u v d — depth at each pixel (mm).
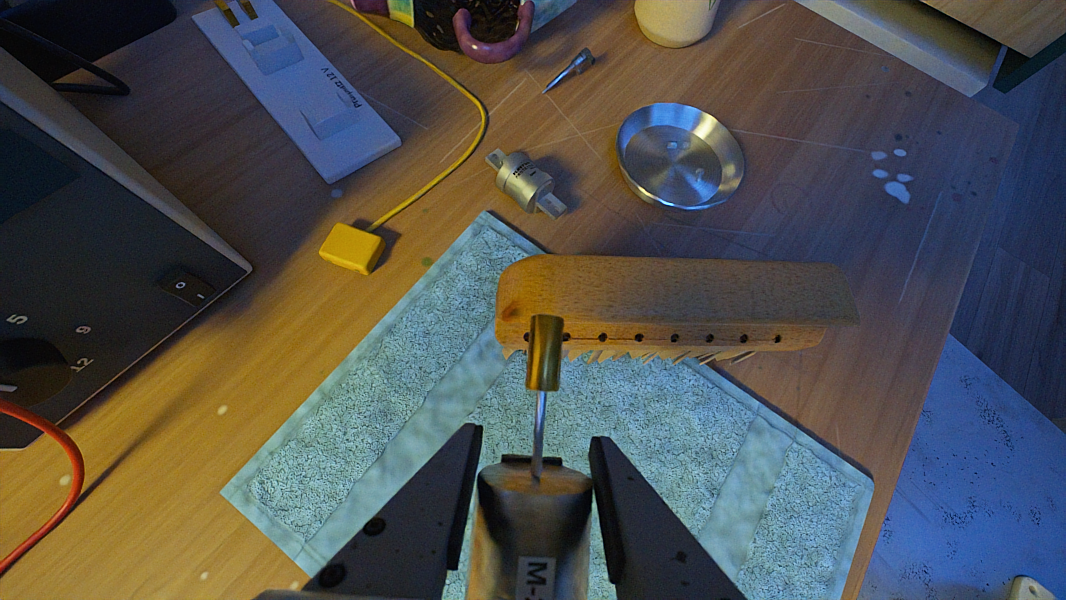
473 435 92
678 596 59
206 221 247
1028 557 279
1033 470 303
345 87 287
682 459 218
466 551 192
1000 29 466
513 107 307
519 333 184
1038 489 298
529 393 222
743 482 216
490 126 297
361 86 299
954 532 280
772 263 167
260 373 217
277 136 275
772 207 295
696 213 286
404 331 228
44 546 180
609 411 223
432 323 232
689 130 310
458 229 262
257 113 281
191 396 209
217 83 287
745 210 292
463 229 263
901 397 249
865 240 293
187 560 184
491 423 215
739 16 378
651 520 73
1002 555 278
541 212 274
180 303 202
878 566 267
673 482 213
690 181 292
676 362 232
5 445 176
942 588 266
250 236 246
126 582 179
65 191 137
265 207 254
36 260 143
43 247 142
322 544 187
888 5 554
